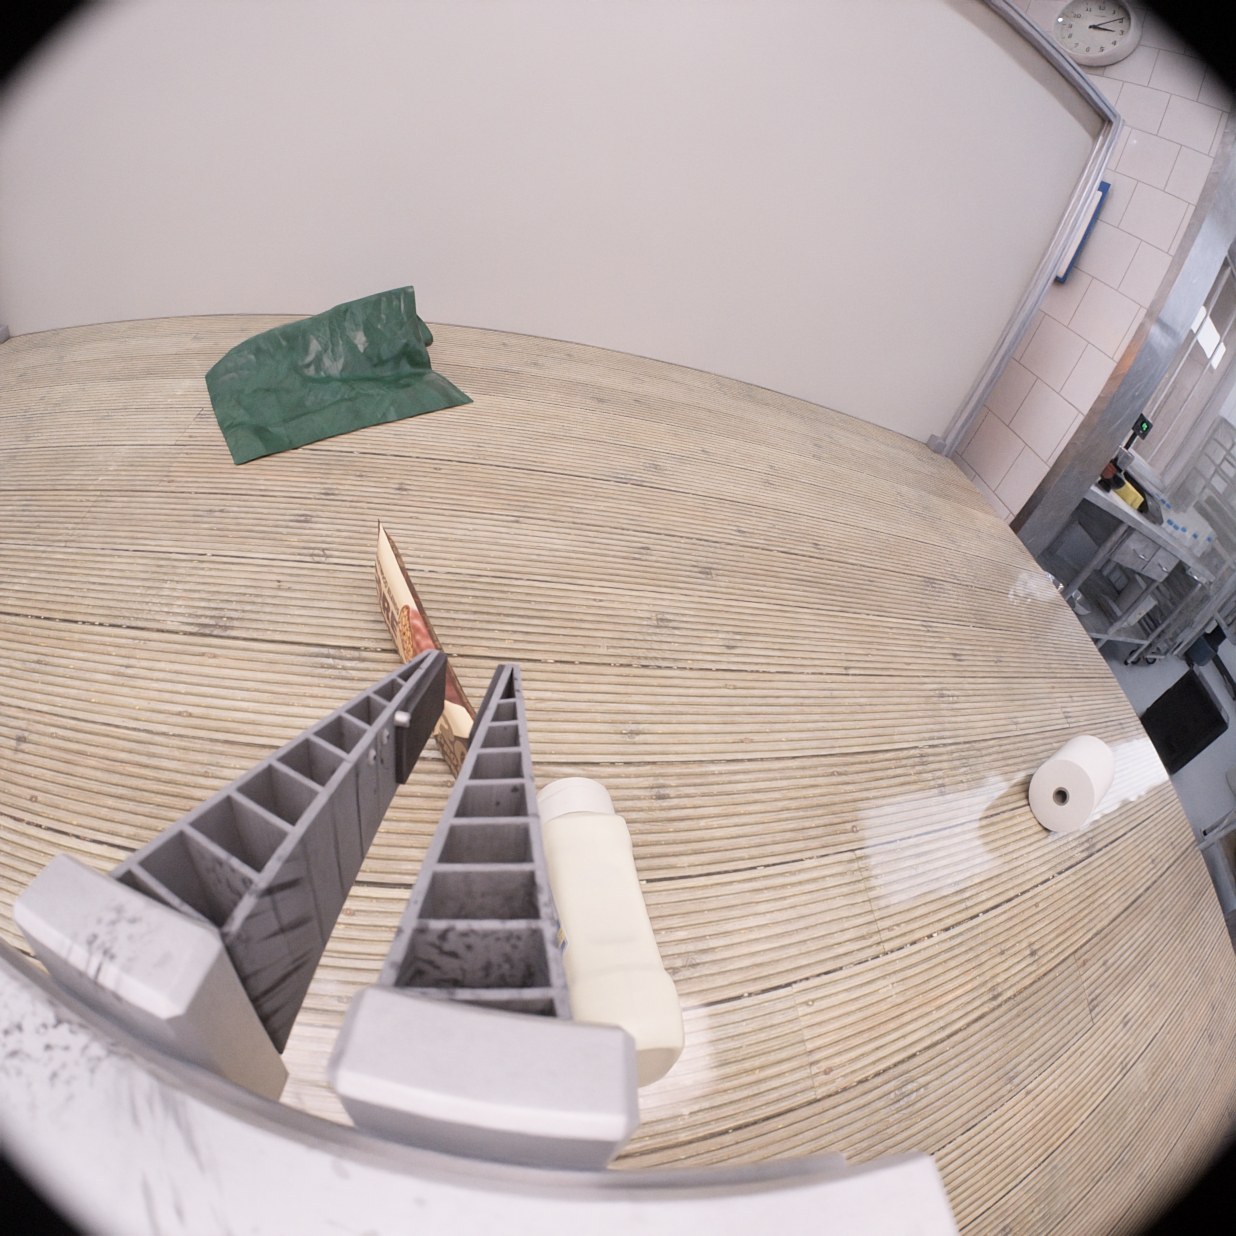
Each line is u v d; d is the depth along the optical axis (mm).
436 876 61
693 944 263
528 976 58
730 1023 235
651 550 478
